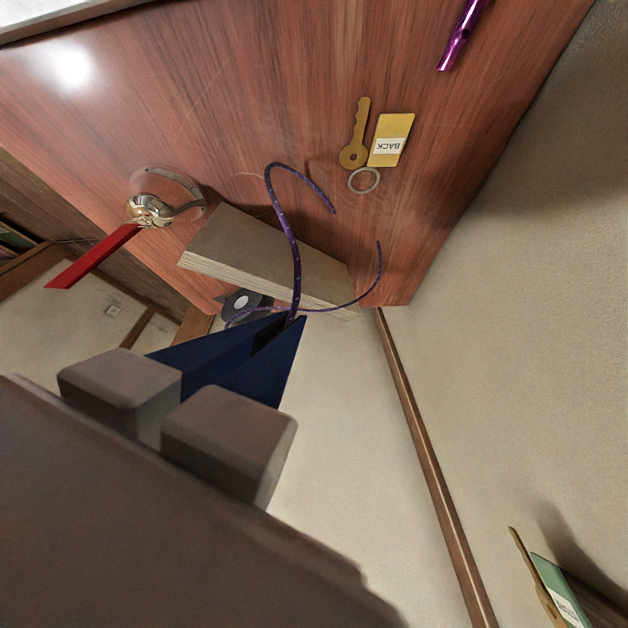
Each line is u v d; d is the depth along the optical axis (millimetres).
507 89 136
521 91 137
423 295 332
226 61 126
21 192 1015
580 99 120
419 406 393
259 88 137
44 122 153
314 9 110
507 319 184
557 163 135
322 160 174
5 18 104
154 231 241
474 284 219
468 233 220
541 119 141
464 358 248
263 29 116
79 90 138
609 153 111
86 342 1416
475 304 220
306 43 120
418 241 252
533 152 148
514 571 205
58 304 1288
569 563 153
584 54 117
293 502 365
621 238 110
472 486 258
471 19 107
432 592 287
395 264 290
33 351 1157
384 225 232
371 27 115
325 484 377
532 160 150
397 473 377
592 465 133
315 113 147
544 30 116
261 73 131
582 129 121
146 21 114
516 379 181
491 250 193
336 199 205
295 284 93
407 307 401
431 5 109
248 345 73
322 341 593
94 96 140
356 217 223
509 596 215
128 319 1736
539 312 156
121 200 207
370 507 351
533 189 151
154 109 146
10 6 101
